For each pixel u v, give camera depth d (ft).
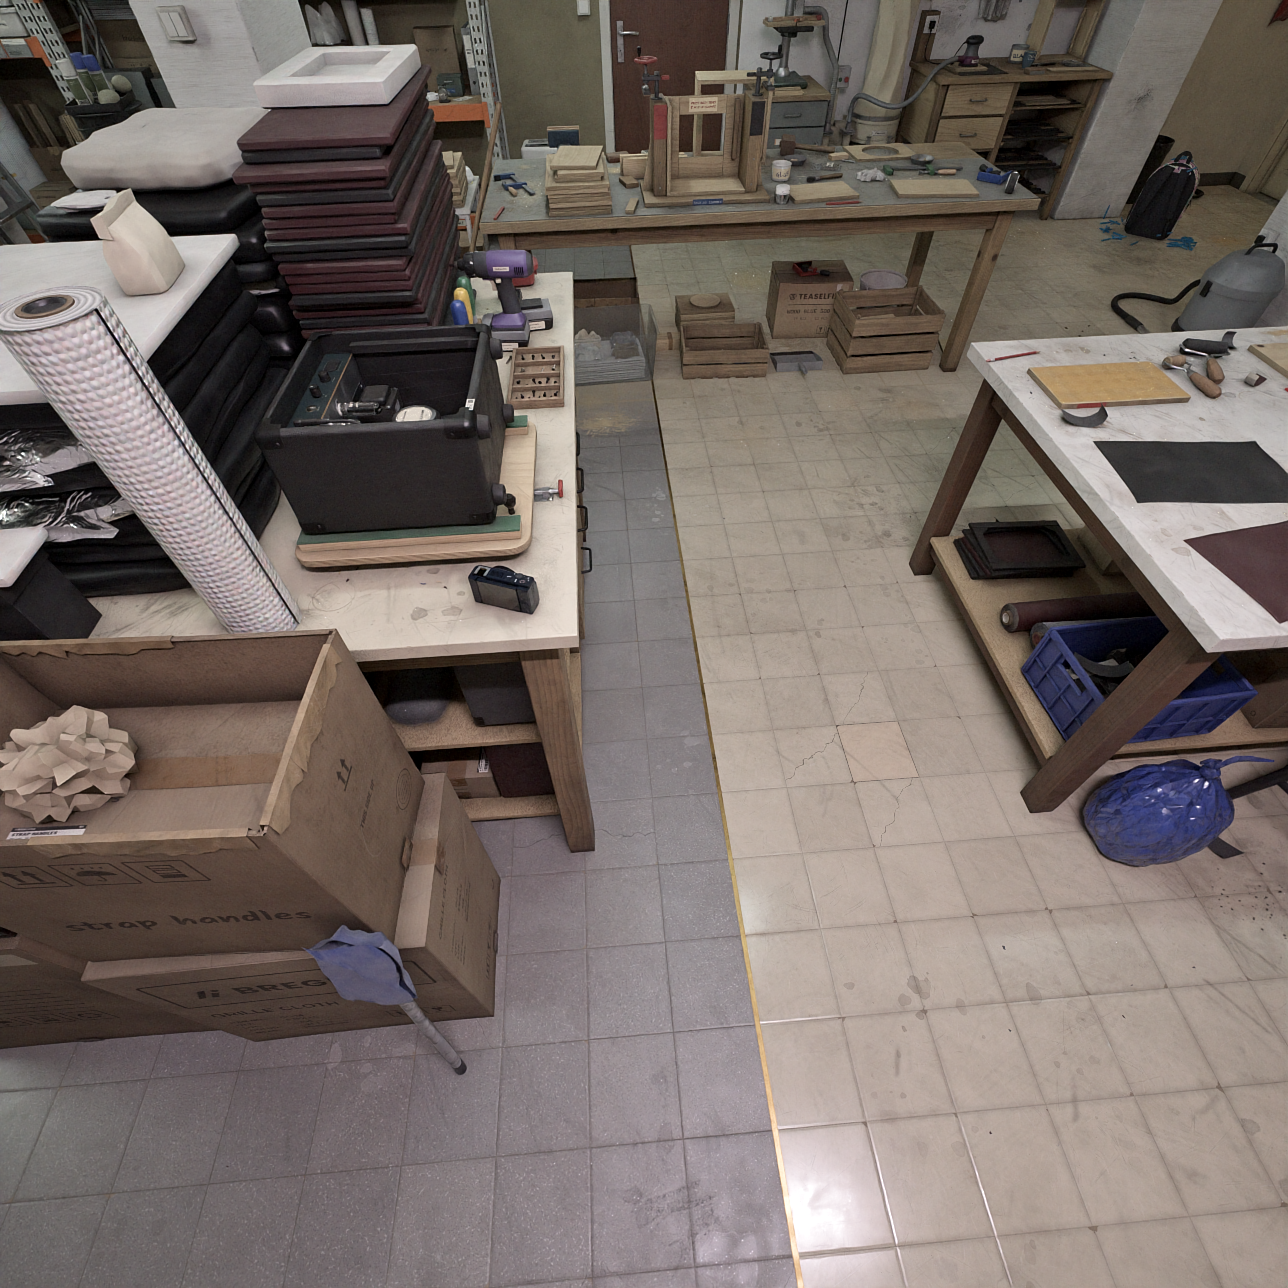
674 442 10.043
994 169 9.974
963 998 5.108
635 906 5.596
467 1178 4.455
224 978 3.687
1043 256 14.426
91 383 2.276
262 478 4.039
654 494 9.228
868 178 9.645
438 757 5.855
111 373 2.304
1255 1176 4.397
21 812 2.765
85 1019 4.506
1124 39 13.425
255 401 4.040
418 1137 4.603
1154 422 5.303
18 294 3.392
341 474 3.275
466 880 4.567
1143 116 14.334
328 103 4.005
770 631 7.561
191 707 3.270
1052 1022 4.994
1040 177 16.196
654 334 11.912
